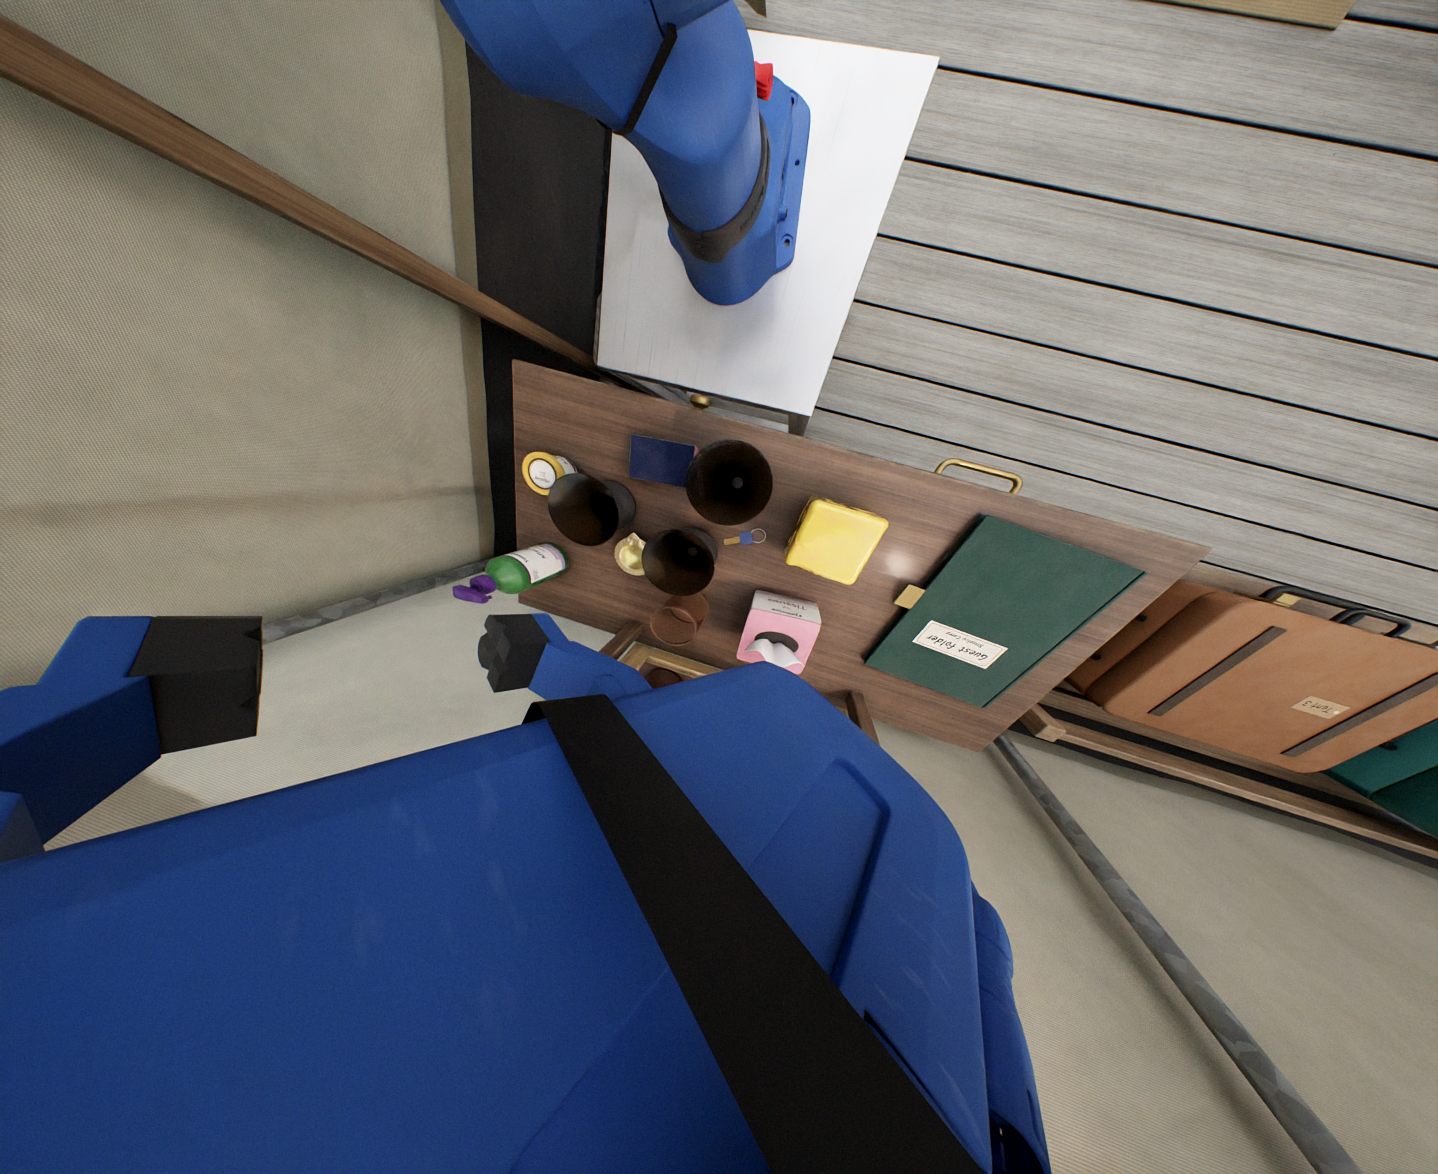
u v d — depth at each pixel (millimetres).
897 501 466
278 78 367
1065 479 997
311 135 400
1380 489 870
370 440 569
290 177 397
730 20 239
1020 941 413
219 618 52
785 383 517
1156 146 704
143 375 358
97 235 311
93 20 280
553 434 523
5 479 312
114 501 368
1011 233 800
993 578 468
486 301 607
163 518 401
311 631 572
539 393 499
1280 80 643
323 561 564
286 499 496
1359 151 660
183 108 326
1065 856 549
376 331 521
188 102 327
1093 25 657
